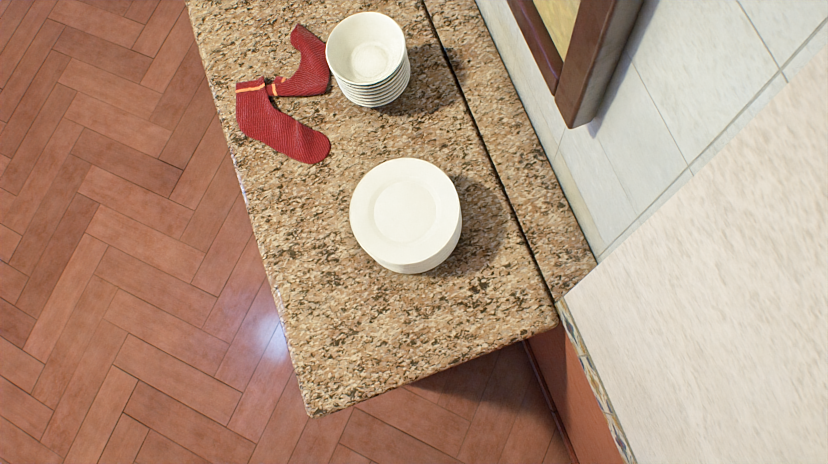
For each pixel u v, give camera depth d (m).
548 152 1.109
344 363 1.071
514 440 1.849
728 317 0.402
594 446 1.280
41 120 2.376
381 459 1.884
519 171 1.123
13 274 2.215
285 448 1.929
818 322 0.296
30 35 2.499
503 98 1.166
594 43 0.605
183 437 1.979
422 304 1.081
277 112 1.204
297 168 1.182
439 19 1.228
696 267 0.423
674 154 0.613
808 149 0.256
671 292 0.490
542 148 1.142
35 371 2.104
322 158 1.178
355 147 1.179
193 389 2.017
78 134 2.335
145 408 2.020
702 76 0.504
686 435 0.594
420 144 1.163
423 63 1.207
